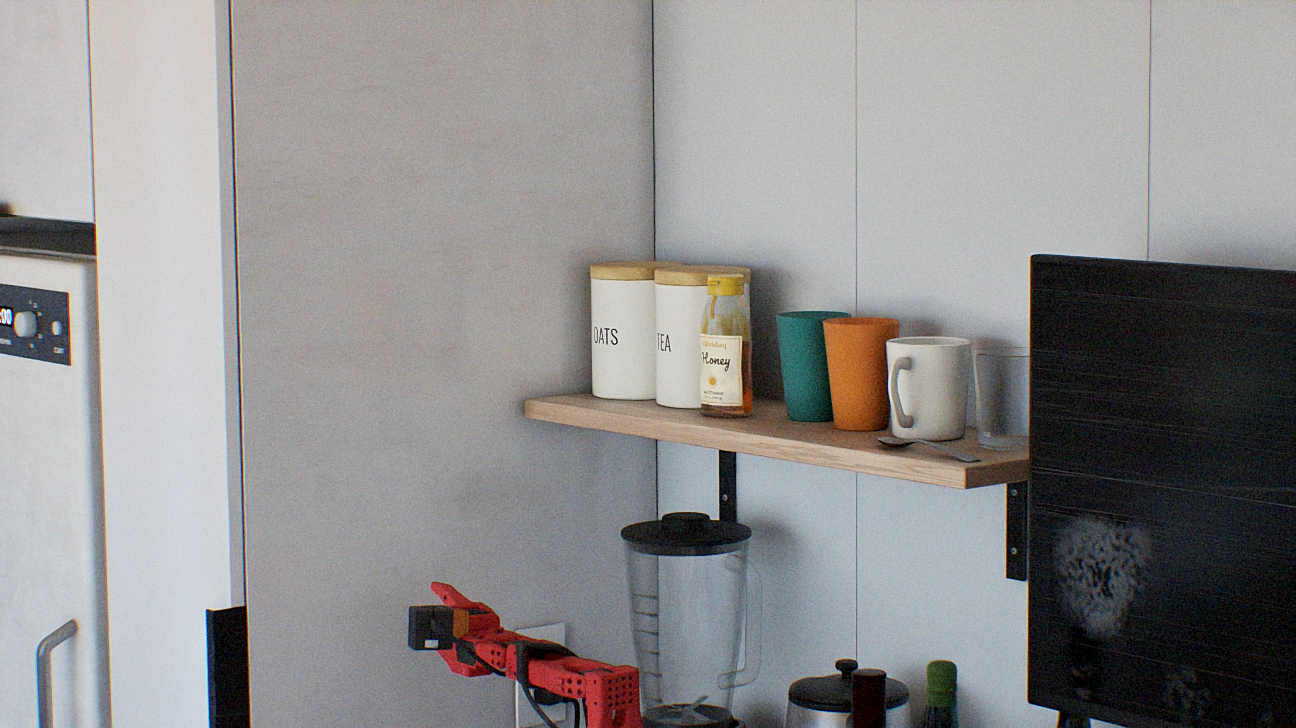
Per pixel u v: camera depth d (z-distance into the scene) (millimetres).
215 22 2780
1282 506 2298
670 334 2949
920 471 2565
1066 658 2505
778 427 2797
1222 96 2505
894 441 2655
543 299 3072
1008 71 2712
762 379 3040
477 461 3032
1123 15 2590
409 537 2982
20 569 3214
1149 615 2422
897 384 2654
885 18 2842
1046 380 2497
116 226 2978
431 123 2956
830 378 2773
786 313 2876
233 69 2797
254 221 2826
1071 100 2650
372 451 2942
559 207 3076
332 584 2923
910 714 2781
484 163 3005
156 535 2962
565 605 3127
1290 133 2448
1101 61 2616
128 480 3002
